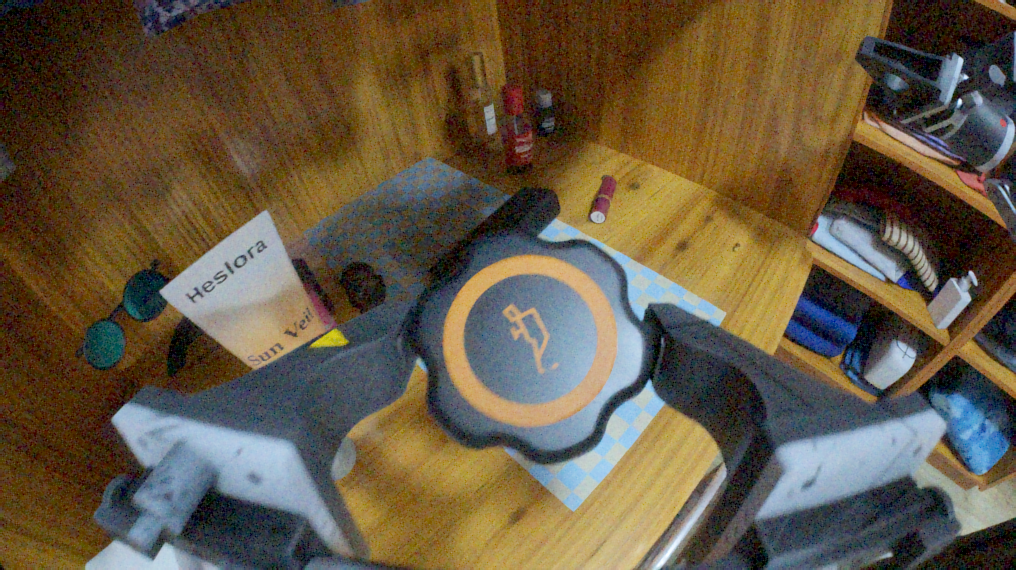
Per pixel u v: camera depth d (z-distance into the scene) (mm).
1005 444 500
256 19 333
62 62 196
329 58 423
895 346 736
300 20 370
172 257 390
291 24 365
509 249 114
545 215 432
